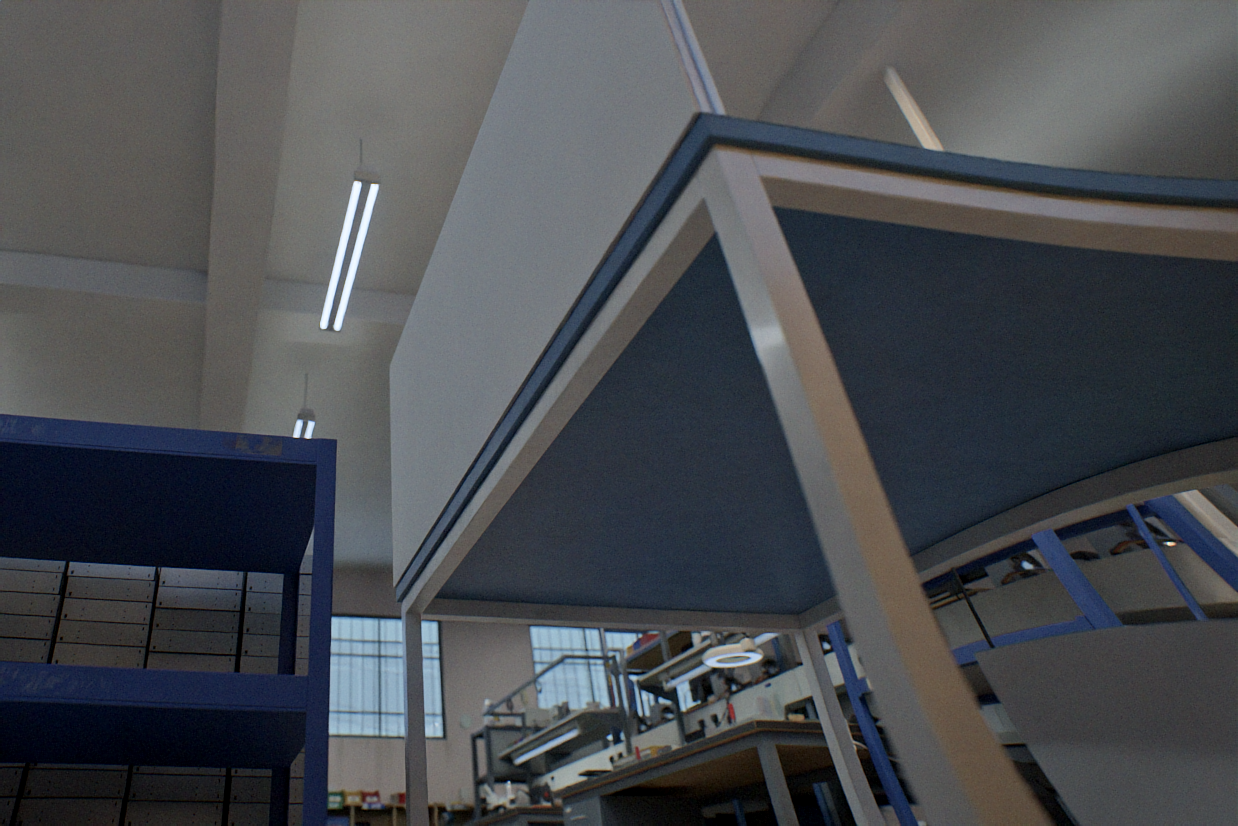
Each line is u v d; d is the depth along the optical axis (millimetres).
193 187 4476
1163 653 878
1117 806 921
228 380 5395
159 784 1486
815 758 3079
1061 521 1528
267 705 1056
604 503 1543
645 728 5194
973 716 525
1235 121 4253
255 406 6351
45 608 1581
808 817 4063
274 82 3507
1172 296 1052
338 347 5723
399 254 4938
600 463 1411
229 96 3563
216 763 1386
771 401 1251
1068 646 941
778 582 1916
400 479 2070
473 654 8952
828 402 659
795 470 1442
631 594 1964
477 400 1487
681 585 1918
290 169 4377
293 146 4249
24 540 1498
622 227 986
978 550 1657
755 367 1174
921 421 1309
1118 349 1147
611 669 5407
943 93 4030
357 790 7952
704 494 1516
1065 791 954
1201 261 999
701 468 1430
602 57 1104
